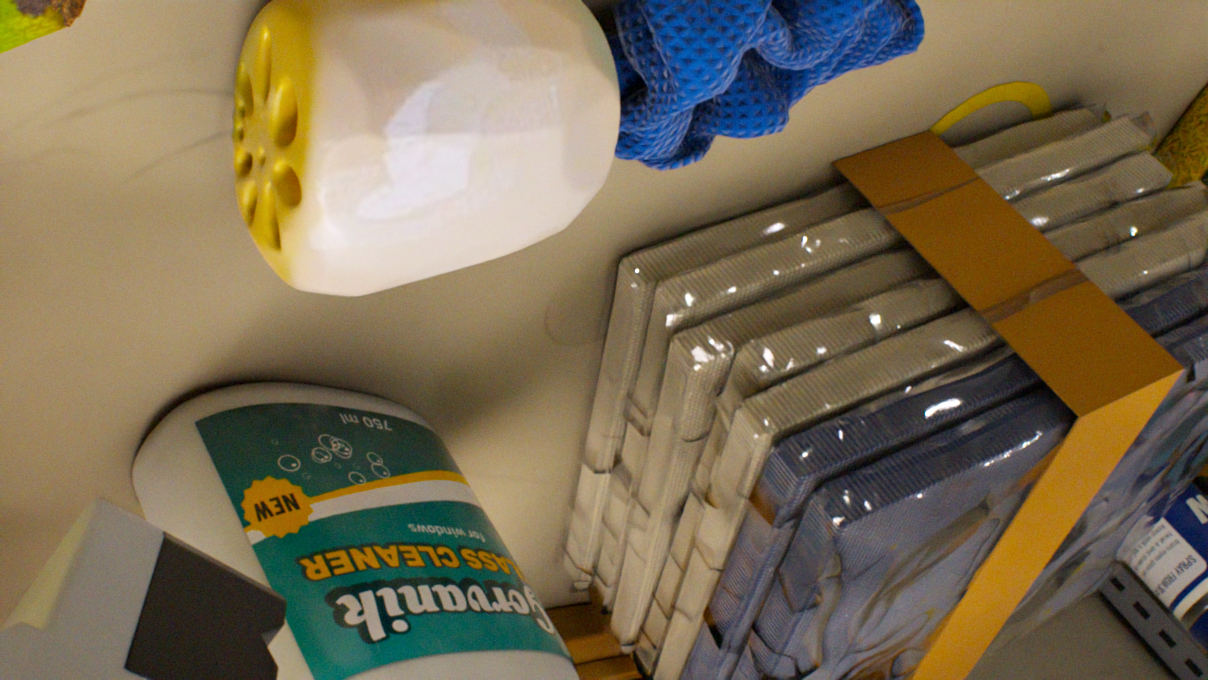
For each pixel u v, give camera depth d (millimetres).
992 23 432
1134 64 502
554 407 463
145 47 275
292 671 307
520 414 455
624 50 315
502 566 373
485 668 330
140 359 340
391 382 403
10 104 269
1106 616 1423
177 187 306
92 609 75
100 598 77
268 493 337
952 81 445
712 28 300
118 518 84
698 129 359
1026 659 1257
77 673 70
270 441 349
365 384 397
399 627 321
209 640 80
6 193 283
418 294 380
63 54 267
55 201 292
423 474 380
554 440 480
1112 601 1431
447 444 445
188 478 342
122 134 288
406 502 362
